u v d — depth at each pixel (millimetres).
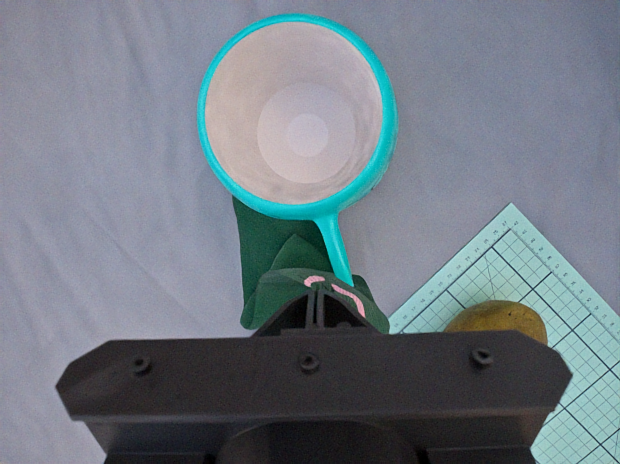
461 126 308
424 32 300
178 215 331
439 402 78
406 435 98
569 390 330
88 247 340
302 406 79
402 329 331
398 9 299
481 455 100
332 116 304
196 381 85
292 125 311
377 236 324
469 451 101
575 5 291
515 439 100
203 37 310
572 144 305
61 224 339
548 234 316
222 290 338
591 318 320
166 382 85
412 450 100
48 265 345
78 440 368
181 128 321
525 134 306
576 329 322
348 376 85
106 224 336
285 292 307
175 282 340
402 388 81
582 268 318
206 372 87
